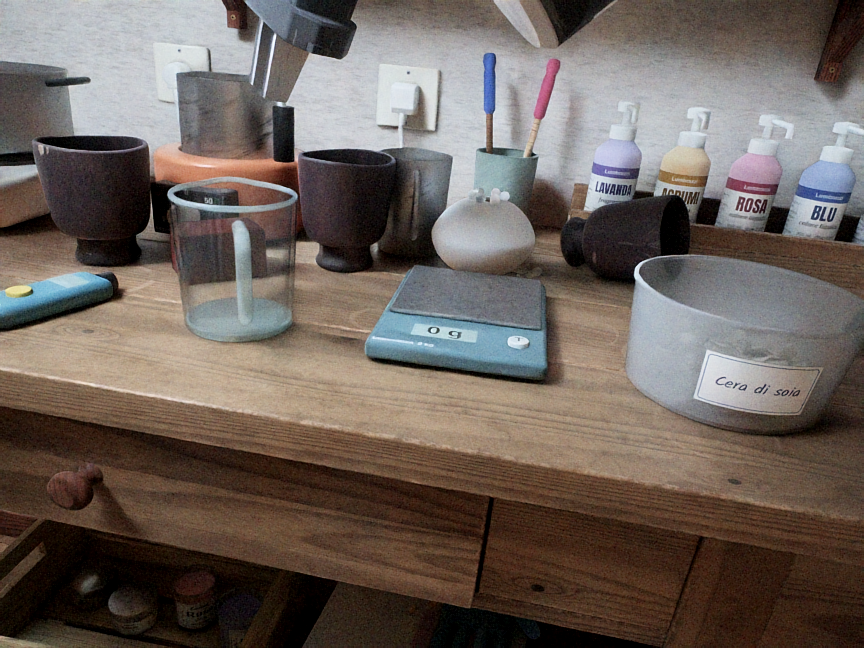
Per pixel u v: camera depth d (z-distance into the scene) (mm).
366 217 641
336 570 489
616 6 805
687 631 469
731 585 444
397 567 476
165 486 487
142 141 632
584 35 824
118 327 515
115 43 943
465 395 461
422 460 407
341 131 934
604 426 437
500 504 459
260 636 910
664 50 815
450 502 442
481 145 905
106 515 512
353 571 486
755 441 436
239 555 502
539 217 931
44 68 830
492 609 503
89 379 438
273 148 684
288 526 480
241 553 501
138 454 478
